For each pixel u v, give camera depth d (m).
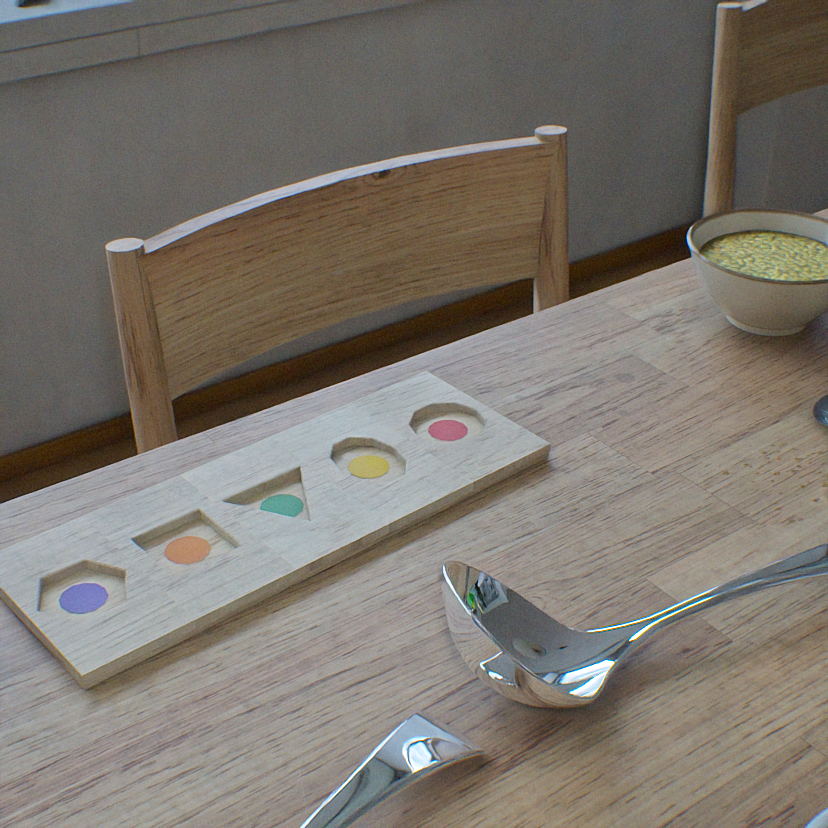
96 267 2.027
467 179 1.081
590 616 0.662
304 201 1.007
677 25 2.550
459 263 1.117
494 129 2.386
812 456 0.784
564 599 0.673
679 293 0.963
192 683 0.621
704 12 2.579
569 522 0.728
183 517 0.717
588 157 2.559
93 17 1.835
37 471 2.100
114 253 0.900
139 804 0.560
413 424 0.805
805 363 0.877
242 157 2.098
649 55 2.540
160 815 0.555
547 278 1.145
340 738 0.592
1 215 1.900
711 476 0.766
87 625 0.641
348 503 0.726
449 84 2.282
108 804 0.560
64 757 0.582
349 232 1.048
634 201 2.691
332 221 1.033
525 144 1.087
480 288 2.536
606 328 0.917
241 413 2.248
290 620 0.659
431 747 0.568
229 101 2.041
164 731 0.595
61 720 0.601
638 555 0.704
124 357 0.938
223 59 2.005
